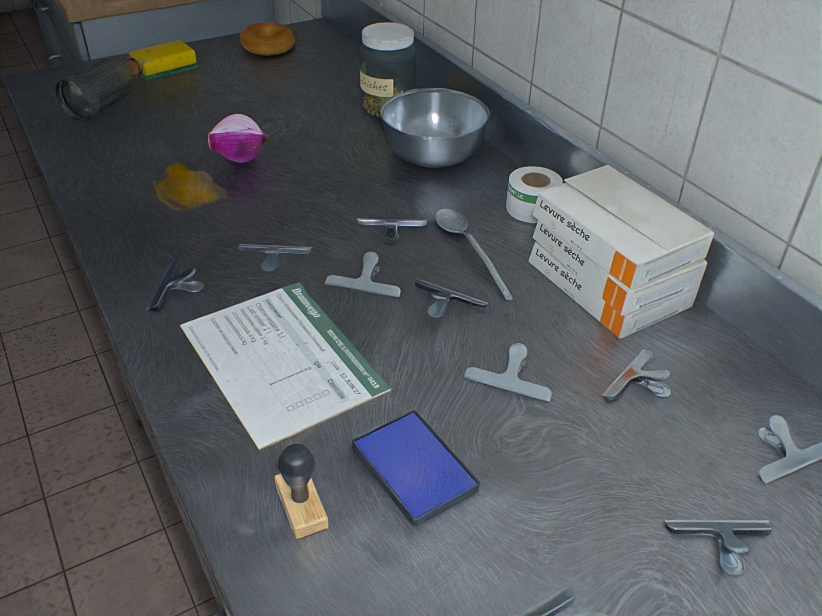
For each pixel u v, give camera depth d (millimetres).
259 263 984
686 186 939
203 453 752
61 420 1967
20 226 2613
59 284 2381
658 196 950
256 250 1002
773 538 690
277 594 642
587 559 671
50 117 1274
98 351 2161
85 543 1701
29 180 2835
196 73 1413
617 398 816
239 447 758
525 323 904
